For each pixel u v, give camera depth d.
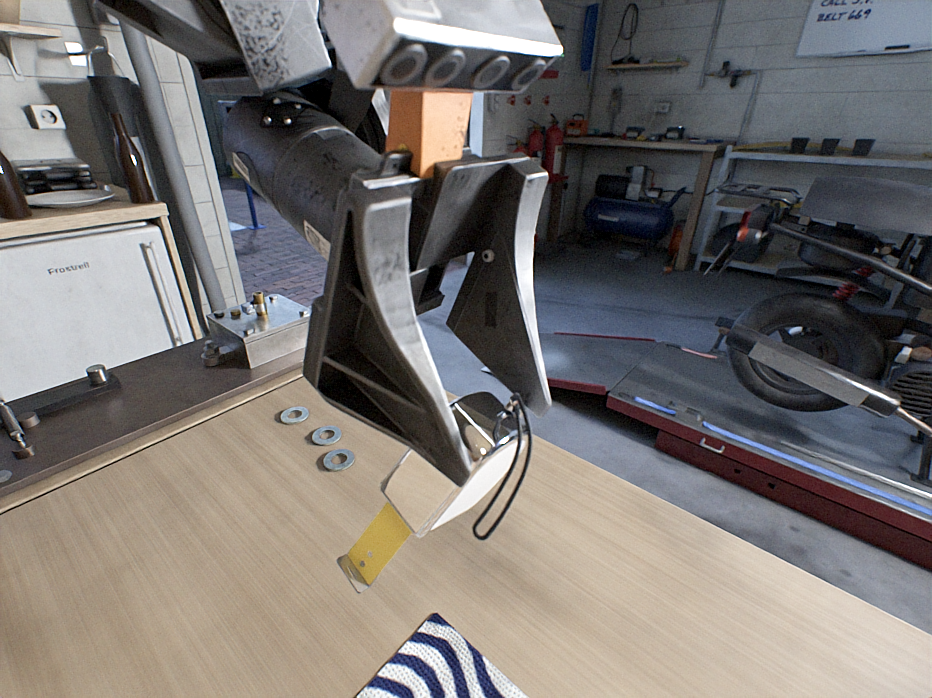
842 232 1.351
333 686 0.239
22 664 0.250
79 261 1.224
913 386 1.312
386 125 0.244
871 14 2.855
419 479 0.206
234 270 2.120
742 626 0.268
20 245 1.147
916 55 2.804
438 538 0.318
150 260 1.346
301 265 3.629
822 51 3.041
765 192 1.465
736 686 0.241
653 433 1.822
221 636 0.261
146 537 0.319
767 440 1.532
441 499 0.200
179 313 1.452
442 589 0.286
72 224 1.175
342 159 0.206
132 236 1.295
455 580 0.291
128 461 0.385
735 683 0.243
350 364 0.192
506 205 0.212
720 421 1.620
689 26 3.452
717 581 0.293
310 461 0.385
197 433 0.417
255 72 0.187
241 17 0.178
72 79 1.533
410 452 0.209
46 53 1.473
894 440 1.542
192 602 0.278
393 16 0.121
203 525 0.327
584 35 3.615
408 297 0.170
